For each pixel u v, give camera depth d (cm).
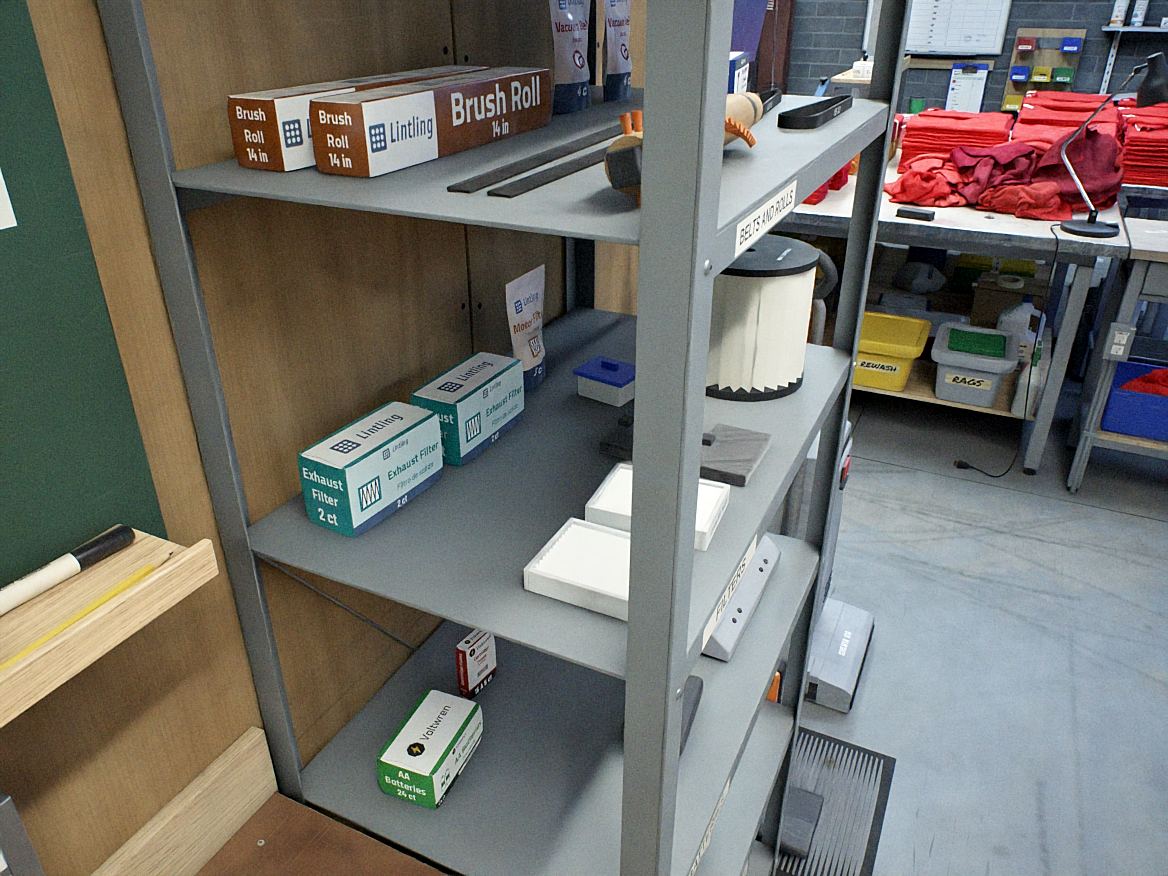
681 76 45.7
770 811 171.7
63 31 60.5
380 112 66.2
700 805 96.7
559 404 109.7
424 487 90.9
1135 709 224.4
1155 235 290.0
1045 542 291.0
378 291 97.5
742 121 72.9
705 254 50.9
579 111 100.9
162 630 79.4
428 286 105.9
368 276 95.4
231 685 89.0
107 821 78.1
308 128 69.9
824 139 83.0
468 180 64.6
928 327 350.2
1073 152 313.9
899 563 280.7
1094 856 186.9
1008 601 263.5
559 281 137.7
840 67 625.4
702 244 50.0
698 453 58.4
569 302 140.5
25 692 54.0
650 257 50.8
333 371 93.4
